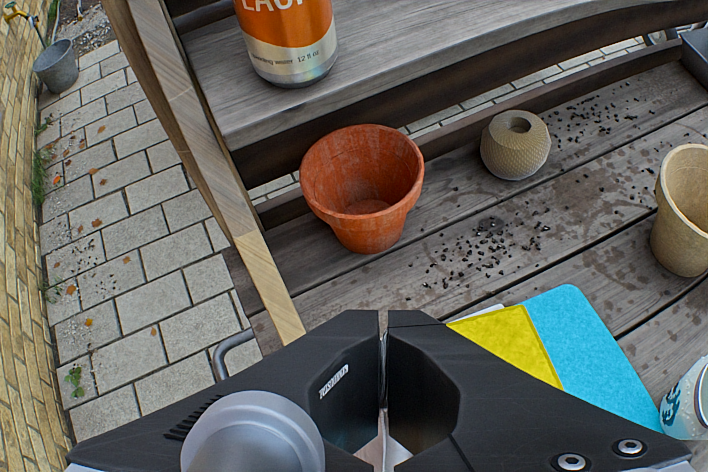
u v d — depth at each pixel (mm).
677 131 647
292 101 371
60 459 1266
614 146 643
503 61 642
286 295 434
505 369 95
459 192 624
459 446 69
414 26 406
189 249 1747
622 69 767
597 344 499
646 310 515
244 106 373
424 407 106
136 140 2083
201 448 53
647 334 501
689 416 376
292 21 325
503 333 511
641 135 653
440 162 654
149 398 1465
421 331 118
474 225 595
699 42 710
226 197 400
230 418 55
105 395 1478
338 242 601
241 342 649
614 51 2114
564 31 646
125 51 385
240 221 408
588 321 513
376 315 131
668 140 639
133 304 1646
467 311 536
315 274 580
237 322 1573
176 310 1619
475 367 97
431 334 116
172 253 1745
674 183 527
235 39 421
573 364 491
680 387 400
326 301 559
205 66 405
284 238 612
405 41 397
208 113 465
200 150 386
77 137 2145
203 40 426
